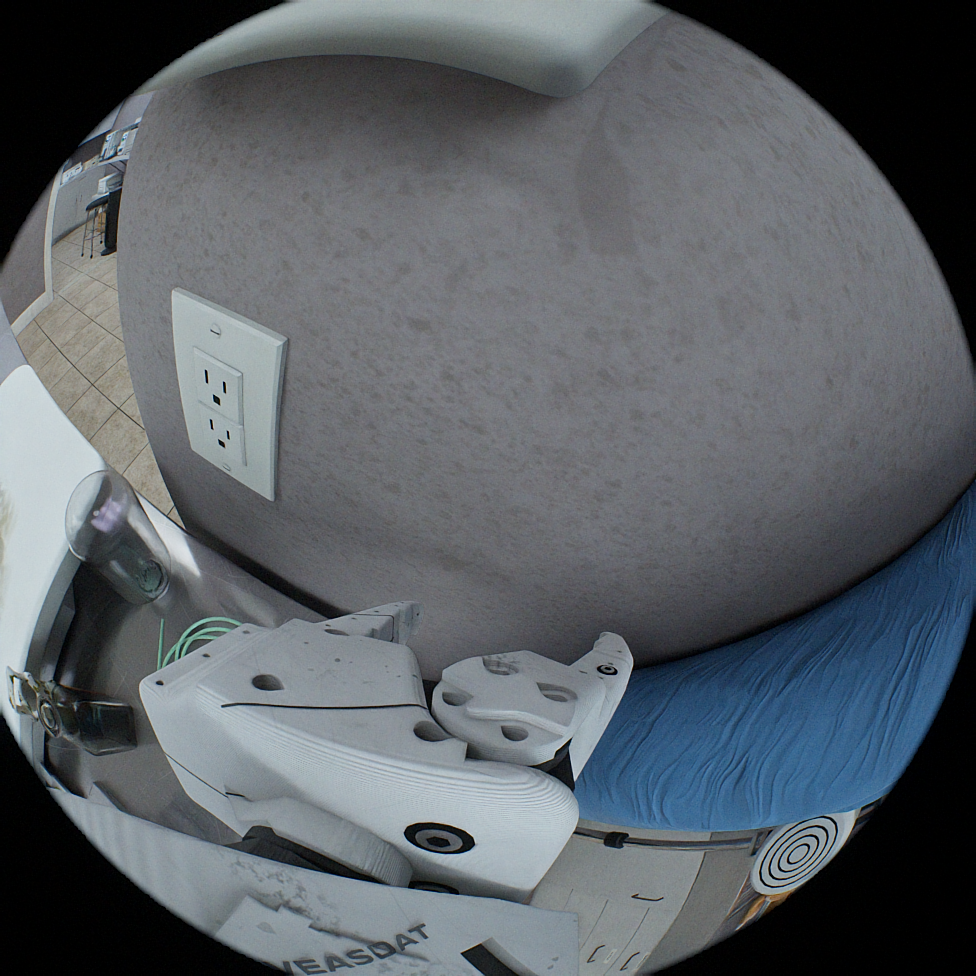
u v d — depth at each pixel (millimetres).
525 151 56
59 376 831
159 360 137
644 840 411
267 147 58
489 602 218
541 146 54
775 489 102
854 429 70
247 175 65
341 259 88
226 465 179
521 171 61
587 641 231
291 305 102
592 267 75
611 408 103
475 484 144
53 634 111
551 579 181
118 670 159
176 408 163
